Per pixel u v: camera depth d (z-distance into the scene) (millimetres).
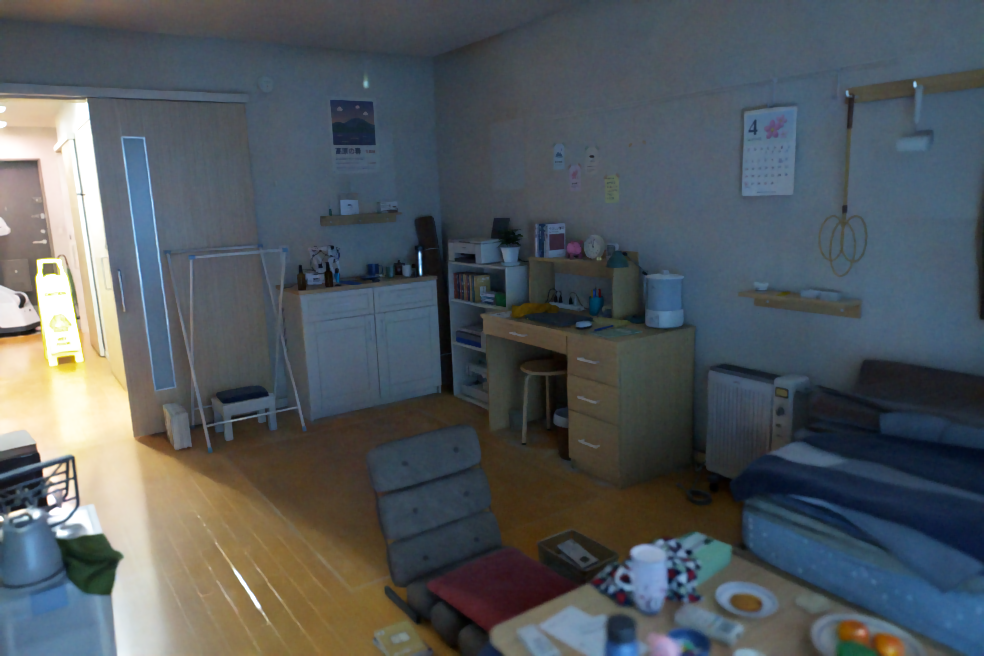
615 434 3276
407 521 2521
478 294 4602
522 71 4339
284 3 3601
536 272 4225
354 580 2626
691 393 3527
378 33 4346
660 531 2910
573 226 4152
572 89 3998
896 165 2630
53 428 4576
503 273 4743
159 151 4164
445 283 5455
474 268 4888
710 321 3431
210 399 4529
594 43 3809
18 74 3768
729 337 3353
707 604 1732
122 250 4123
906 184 2611
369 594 2530
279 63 4536
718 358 3423
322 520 3125
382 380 4747
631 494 3269
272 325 4743
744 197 3181
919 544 1682
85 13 3647
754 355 3253
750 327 3250
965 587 1651
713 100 3244
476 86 4757
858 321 2831
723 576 1852
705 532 2887
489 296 4516
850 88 2715
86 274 6699
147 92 4075
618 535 2890
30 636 1964
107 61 3992
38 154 8624
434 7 3789
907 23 2533
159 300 4288
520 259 4514
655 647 1402
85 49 3925
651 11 3464
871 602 1883
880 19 2605
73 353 6471
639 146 3648
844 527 1849
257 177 4554
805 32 2845
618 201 3824
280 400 4838
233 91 4399
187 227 4309
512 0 3709
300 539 2958
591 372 3354
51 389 5564
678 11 3334
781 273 3082
